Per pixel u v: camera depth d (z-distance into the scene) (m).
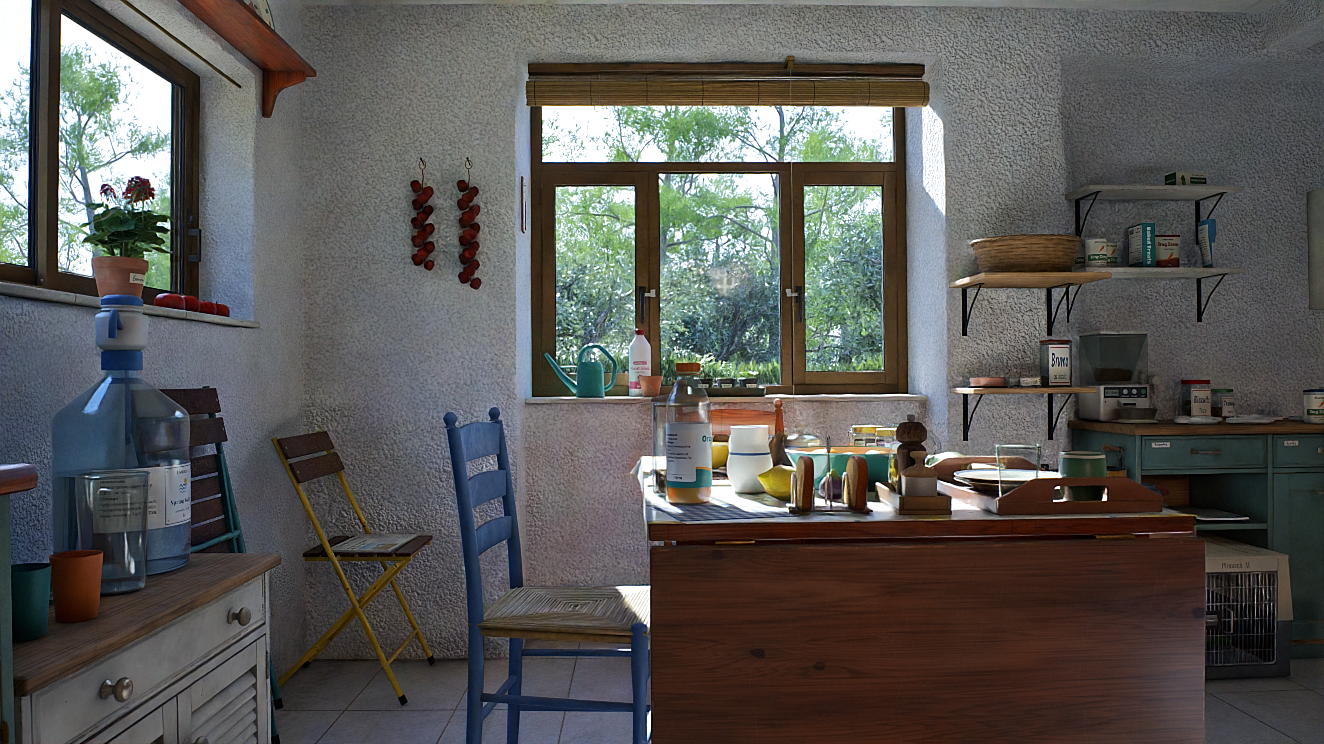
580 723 2.622
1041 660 1.394
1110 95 3.554
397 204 3.253
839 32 3.295
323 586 3.238
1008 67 3.309
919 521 1.424
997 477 1.793
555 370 3.545
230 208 2.814
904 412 3.529
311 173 3.245
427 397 3.251
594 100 3.335
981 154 3.306
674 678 1.381
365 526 3.157
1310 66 3.412
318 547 2.902
